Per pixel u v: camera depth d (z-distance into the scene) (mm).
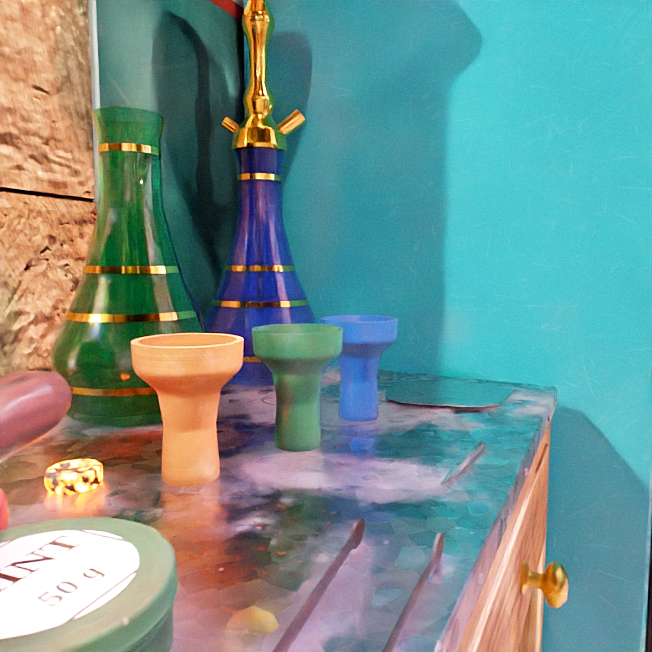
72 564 210
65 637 169
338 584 250
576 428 684
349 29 768
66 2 613
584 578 694
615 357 658
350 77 773
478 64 698
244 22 652
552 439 697
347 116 780
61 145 616
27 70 577
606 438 670
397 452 424
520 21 673
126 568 207
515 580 410
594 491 681
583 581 695
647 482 655
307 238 823
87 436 461
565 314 678
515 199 692
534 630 652
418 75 732
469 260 723
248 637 215
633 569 669
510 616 394
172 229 772
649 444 651
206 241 838
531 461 449
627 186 638
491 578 335
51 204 610
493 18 686
